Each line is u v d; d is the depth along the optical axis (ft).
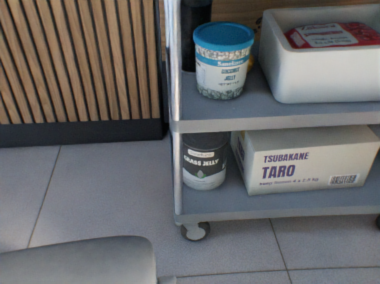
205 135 3.835
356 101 3.281
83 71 4.674
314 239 4.119
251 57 3.669
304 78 3.092
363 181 4.026
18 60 4.527
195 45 3.190
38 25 4.292
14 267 2.190
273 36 3.284
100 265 2.107
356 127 3.871
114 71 4.757
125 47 4.523
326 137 3.736
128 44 4.503
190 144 3.716
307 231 4.200
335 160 3.773
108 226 4.229
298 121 3.038
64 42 4.430
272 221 4.298
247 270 3.809
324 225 4.271
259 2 4.290
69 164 5.048
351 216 4.383
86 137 5.342
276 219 4.322
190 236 3.969
